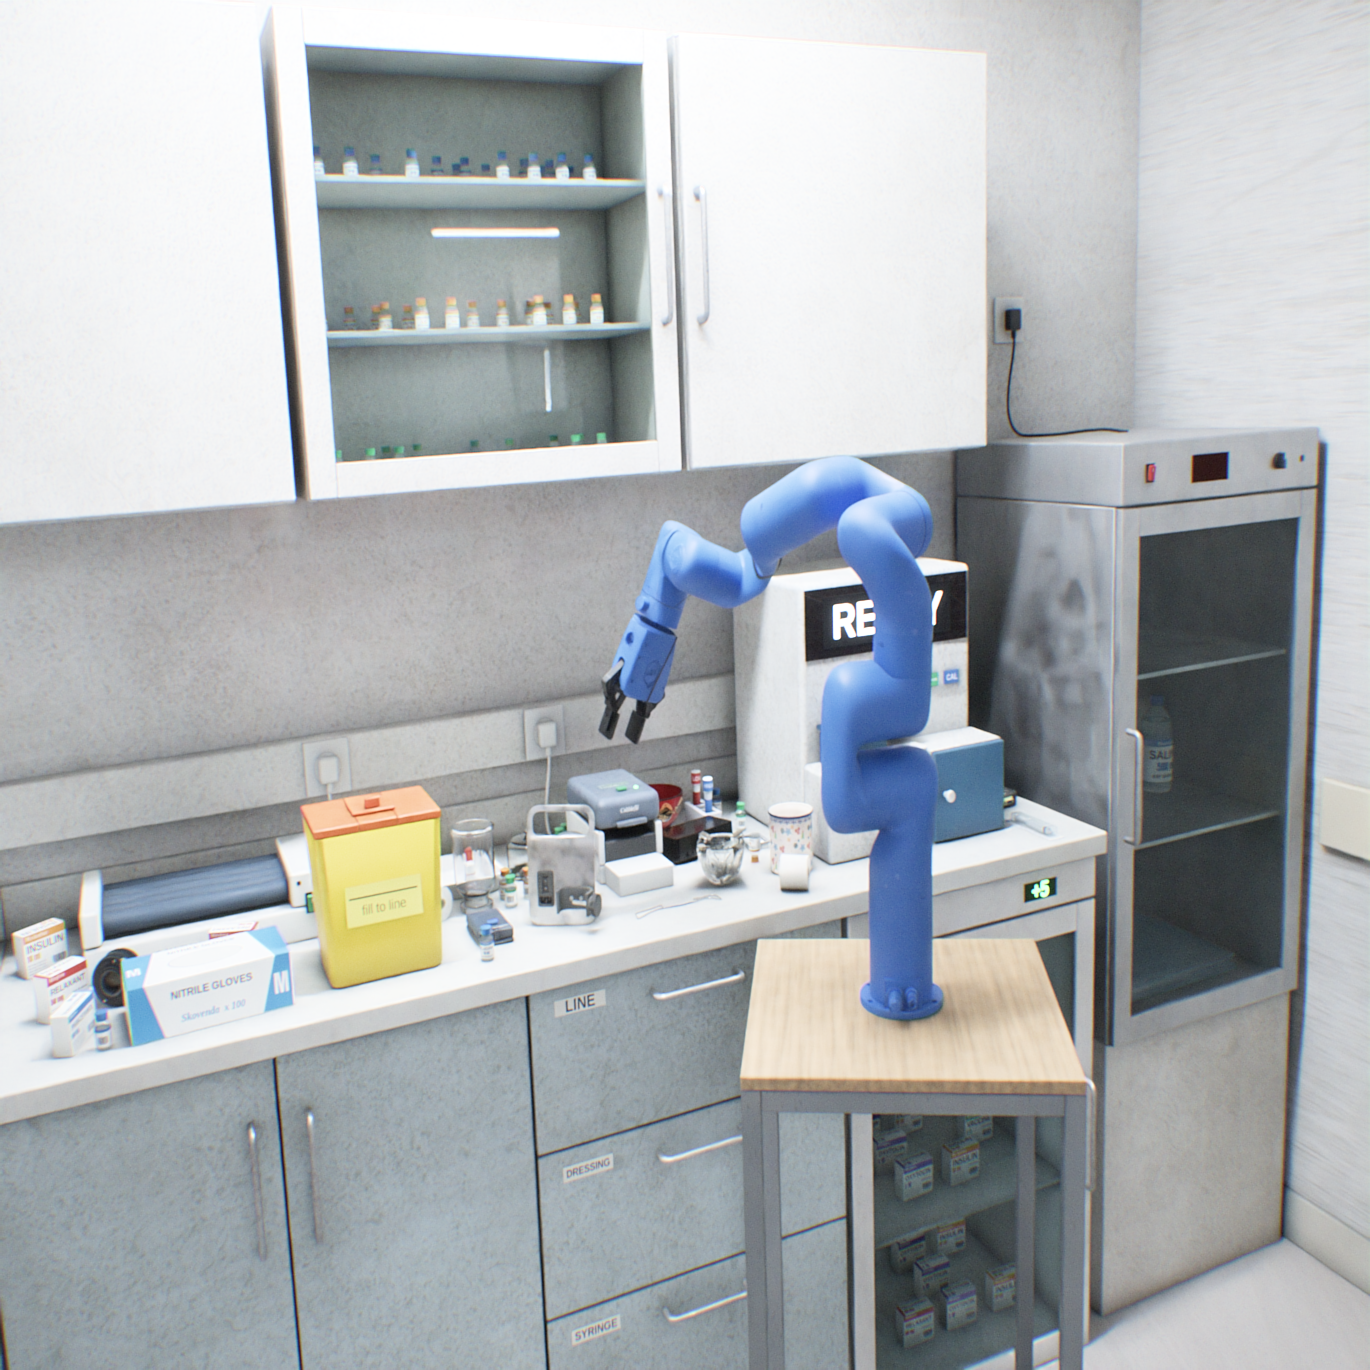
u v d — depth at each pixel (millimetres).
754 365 2368
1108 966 2620
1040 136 2958
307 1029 1884
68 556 2234
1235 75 2801
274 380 2027
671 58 2262
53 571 2227
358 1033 1916
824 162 2376
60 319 1894
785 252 2366
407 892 2000
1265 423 2812
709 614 2759
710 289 2313
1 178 1842
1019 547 2756
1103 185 3049
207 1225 1879
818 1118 2307
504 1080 2045
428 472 2145
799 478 1845
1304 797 2807
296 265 2020
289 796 2391
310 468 2066
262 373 2019
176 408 1974
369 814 1994
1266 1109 2871
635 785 2416
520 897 2319
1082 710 2618
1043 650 2714
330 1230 1957
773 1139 2174
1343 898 2738
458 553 2517
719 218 2304
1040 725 2745
